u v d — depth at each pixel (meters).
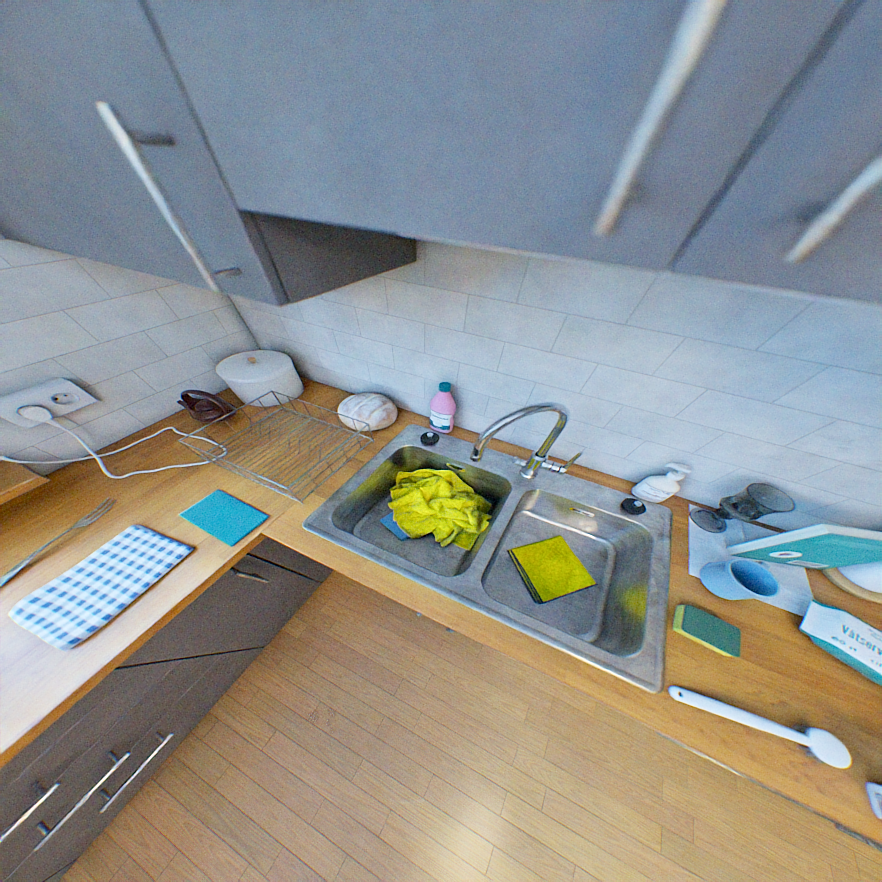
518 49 0.154
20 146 0.353
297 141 0.230
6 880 0.605
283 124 0.224
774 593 0.569
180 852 0.844
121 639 0.532
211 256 0.370
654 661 0.547
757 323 0.451
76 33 0.232
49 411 0.693
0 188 0.437
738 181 0.159
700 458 0.693
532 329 0.606
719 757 0.464
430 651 1.211
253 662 1.157
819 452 0.569
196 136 0.258
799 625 0.605
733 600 0.634
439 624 1.282
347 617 1.283
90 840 0.783
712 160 0.157
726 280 0.193
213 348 0.966
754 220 0.168
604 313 0.527
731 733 0.484
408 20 0.161
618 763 1.012
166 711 0.786
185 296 0.835
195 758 0.972
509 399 0.791
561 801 0.946
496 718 1.077
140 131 0.254
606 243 0.203
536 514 0.921
